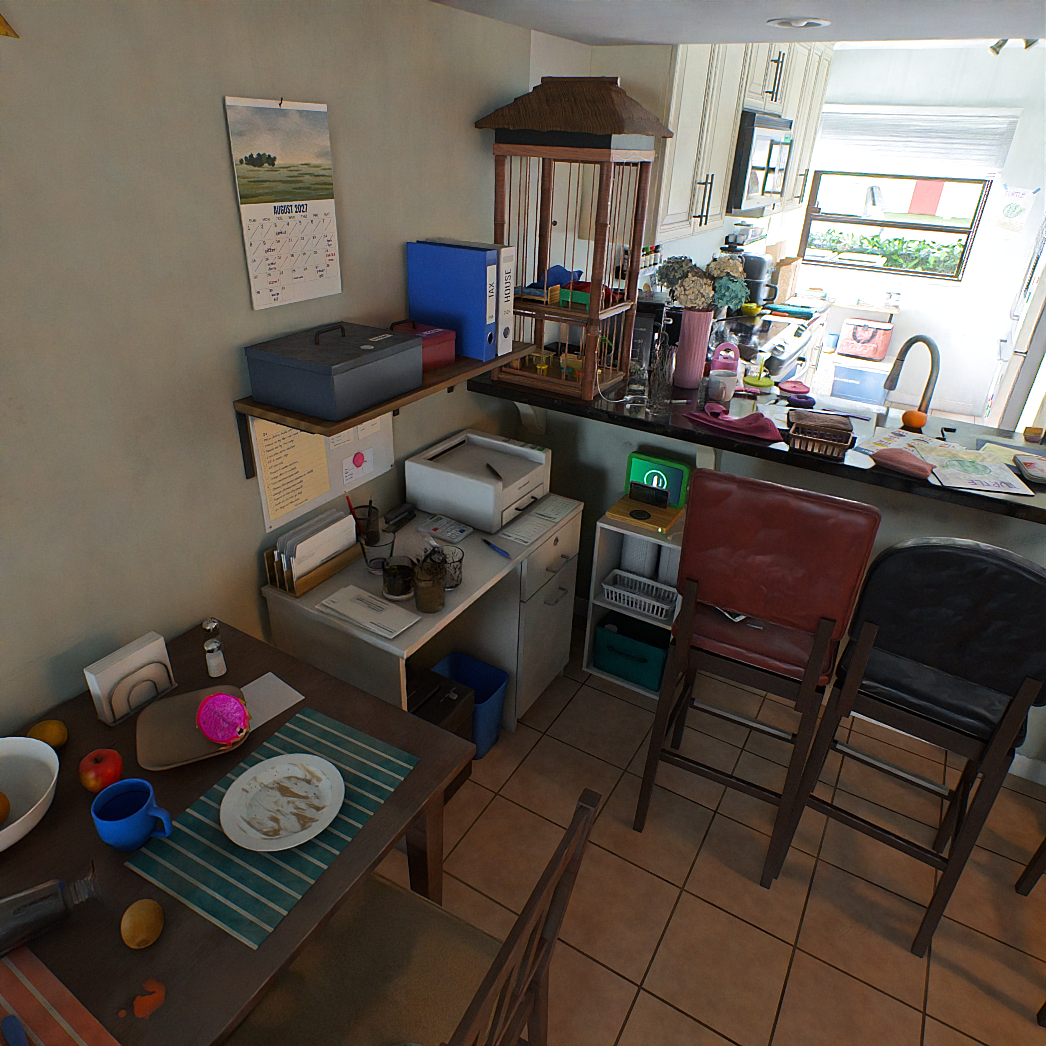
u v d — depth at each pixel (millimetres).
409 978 1297
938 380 5731
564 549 2358
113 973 1013
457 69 2011
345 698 1521
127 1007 975
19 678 1402
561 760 2374
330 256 1780
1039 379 4486
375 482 2196
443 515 2233
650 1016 1690
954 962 1833
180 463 1583
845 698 1658
